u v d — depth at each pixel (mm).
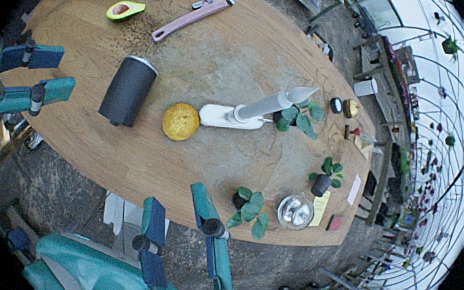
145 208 115
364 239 2809
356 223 2365
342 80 552
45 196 591
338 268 2274
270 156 388
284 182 405
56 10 133
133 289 187
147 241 90
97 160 237
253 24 385
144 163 278
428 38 1093
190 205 310
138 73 212
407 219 10212
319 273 1928
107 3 221
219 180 337
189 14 294
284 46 425
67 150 204
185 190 308
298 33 458
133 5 228
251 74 375
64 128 202
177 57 307
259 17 395
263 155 381
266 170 383
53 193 651
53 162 686
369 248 3317
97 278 153
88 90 228
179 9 304
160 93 294
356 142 568
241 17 371
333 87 516
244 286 1321
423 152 5021
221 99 344
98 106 240
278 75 408
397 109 4216
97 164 236
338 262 2210
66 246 143
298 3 1813
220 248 85
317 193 395
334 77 525
